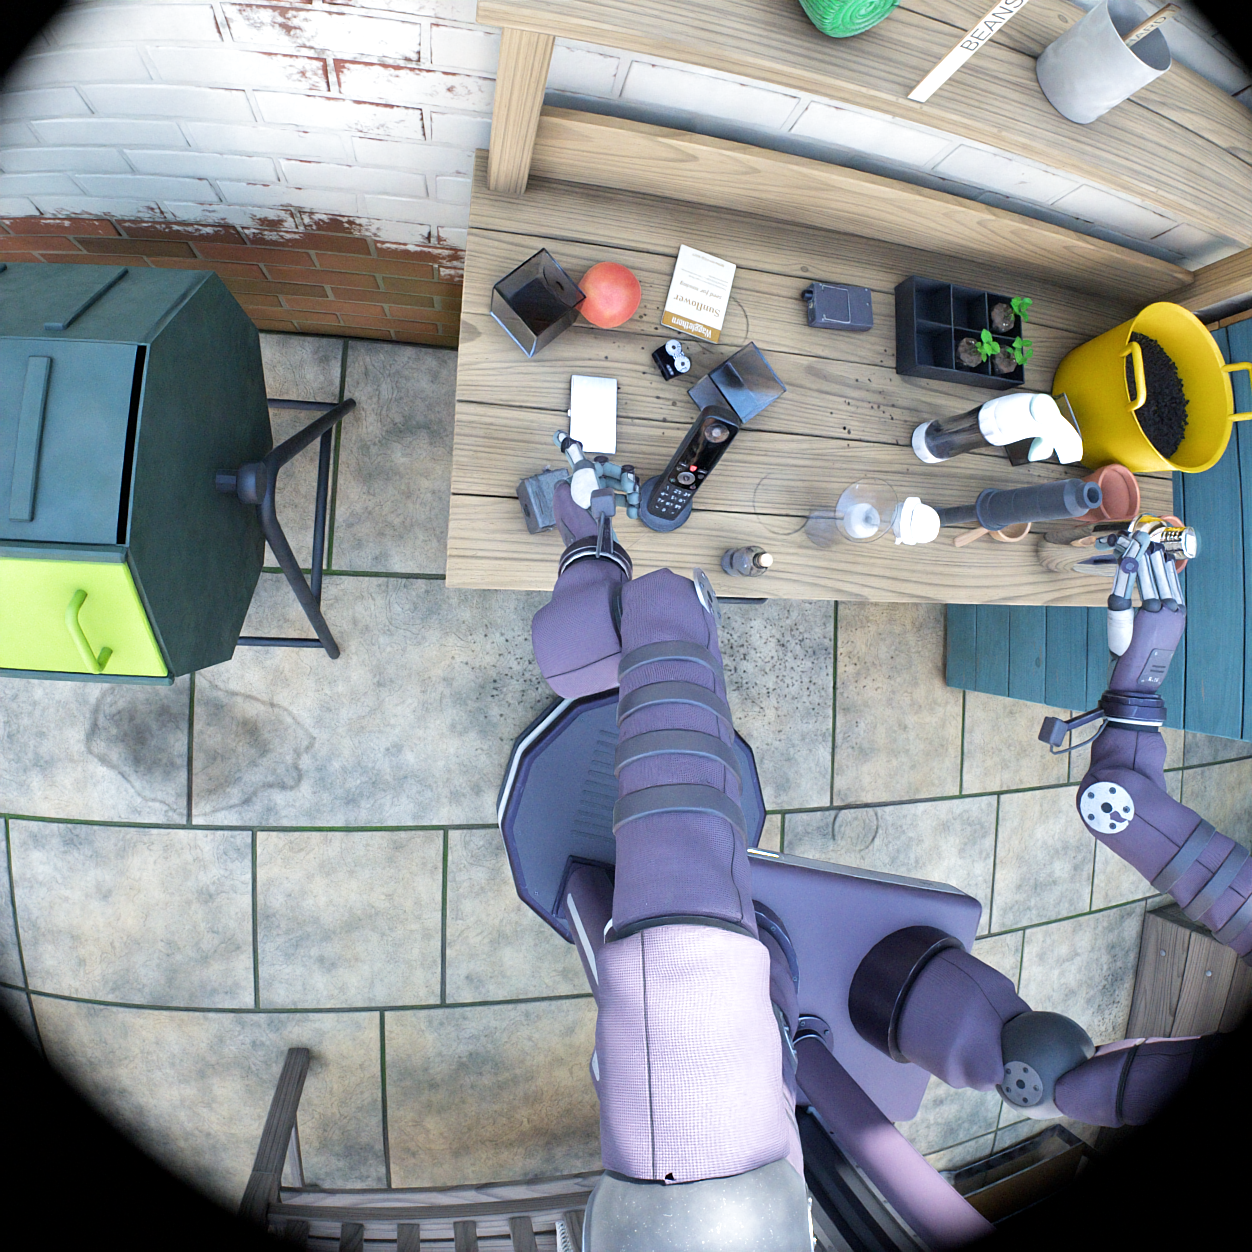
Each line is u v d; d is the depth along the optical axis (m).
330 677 1.572
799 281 0.944
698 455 0.768
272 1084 1.465
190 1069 1.419
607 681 0.494
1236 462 1.161
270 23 0.654
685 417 0.891
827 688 1.884
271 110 0.799
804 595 0.916
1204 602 1.216
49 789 1.396
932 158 0.871
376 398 1.637
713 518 0.890
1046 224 0.919
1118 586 0.623
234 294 1.372
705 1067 0.250
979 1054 0.645
